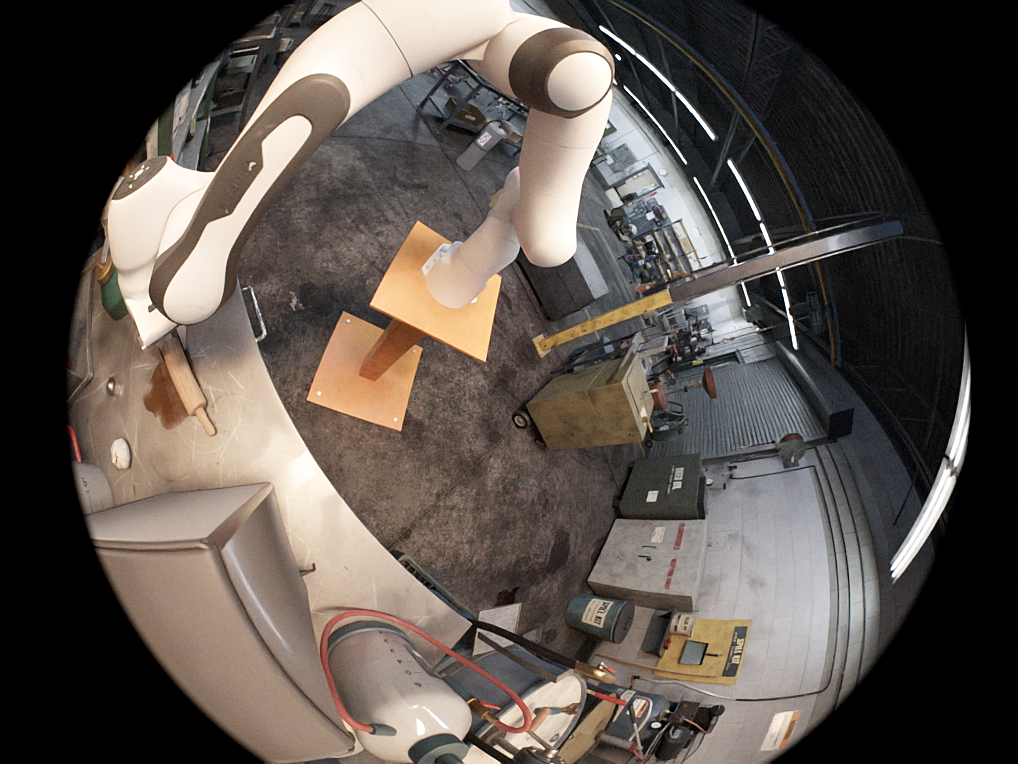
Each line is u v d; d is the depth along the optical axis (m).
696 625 1.380
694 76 1.740
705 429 3.783
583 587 2.166
